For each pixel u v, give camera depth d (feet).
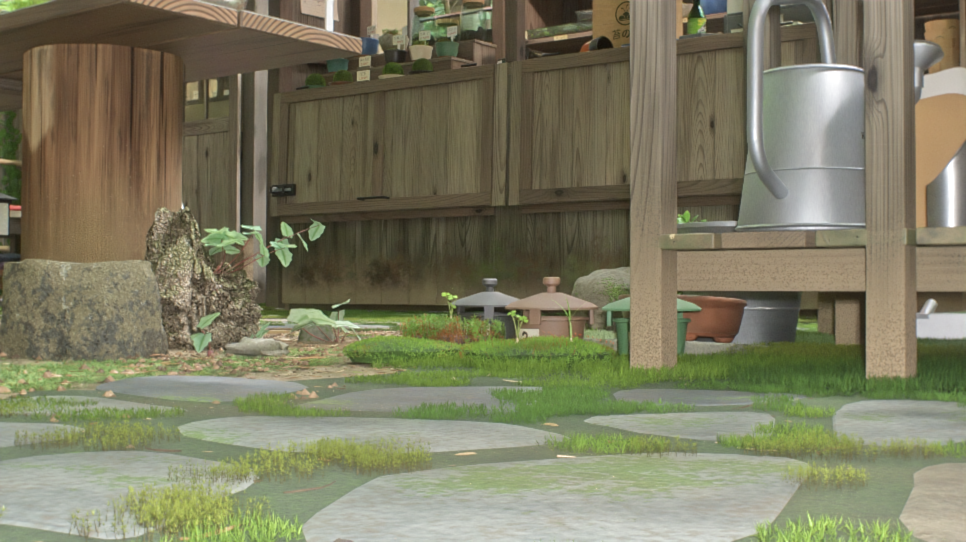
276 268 15.371
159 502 1.451
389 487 1.705
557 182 12.785
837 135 3.819
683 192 11.858
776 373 3.562
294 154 15.138
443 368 4.269
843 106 3.840
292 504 1.582
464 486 1.716
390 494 1.647
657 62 3.894
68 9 5.571
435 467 1.918
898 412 2.731
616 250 12.442
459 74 13.592
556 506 1.558
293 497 1.635
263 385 3.476
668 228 3.920
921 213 4.930
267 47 6.371
